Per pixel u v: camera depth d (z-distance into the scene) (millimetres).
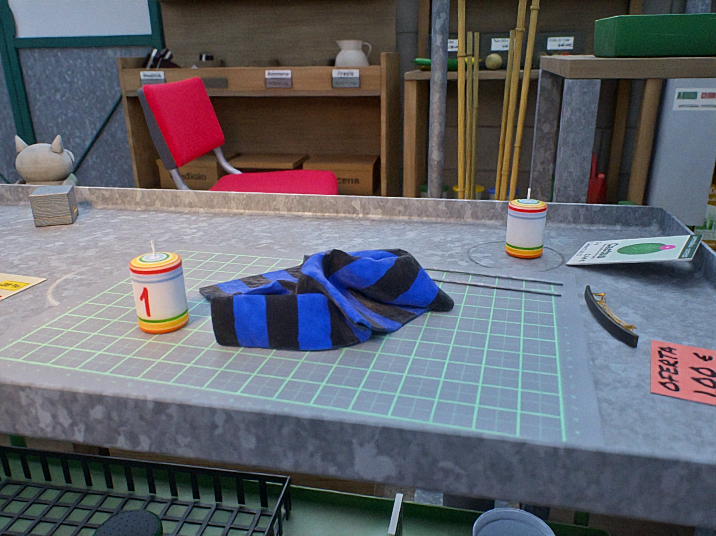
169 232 740
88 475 1014
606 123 2505
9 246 696
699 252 577
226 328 432
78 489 1016
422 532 917
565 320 476
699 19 707
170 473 980
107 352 437
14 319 501
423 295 483
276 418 315
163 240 709
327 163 2374
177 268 457
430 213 768
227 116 2691
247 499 991
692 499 279
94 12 2770
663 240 597
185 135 1813
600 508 291
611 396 376
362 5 2408
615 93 2459
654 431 341
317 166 2373
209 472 963
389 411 359
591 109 738
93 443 350
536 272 580
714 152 1952
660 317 485
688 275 573
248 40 2554
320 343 431
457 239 694
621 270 588
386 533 916
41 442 1252
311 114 2606
